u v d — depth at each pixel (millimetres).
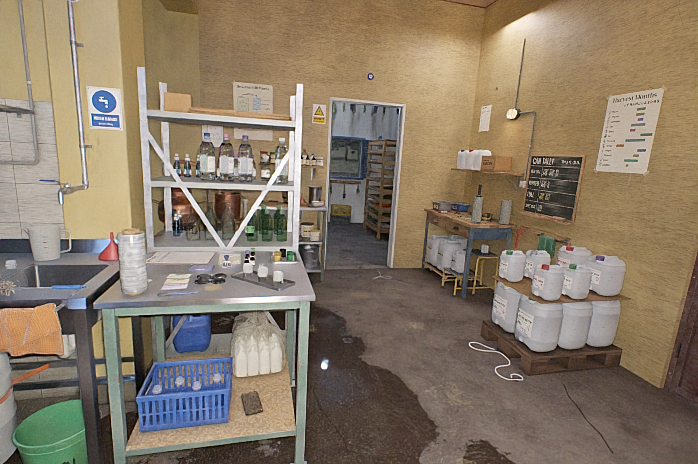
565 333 2641
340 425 1997
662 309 2508
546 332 2555
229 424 1629
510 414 2168
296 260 1968
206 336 2386
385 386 2364
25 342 1222
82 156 1737
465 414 2145
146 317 2149
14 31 1707
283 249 2050
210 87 3978
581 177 3131
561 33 3371
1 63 1720
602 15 2967
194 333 2335
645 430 2101
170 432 1563
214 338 2596
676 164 2430
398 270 4864
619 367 2765
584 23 3132
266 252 2118
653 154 2573
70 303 1300
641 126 2654
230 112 1992
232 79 4013
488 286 4420
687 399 2417
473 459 1821
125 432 1482
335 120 7688
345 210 7814
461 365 2663
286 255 2066
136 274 1380
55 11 1634
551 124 3479
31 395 2053
